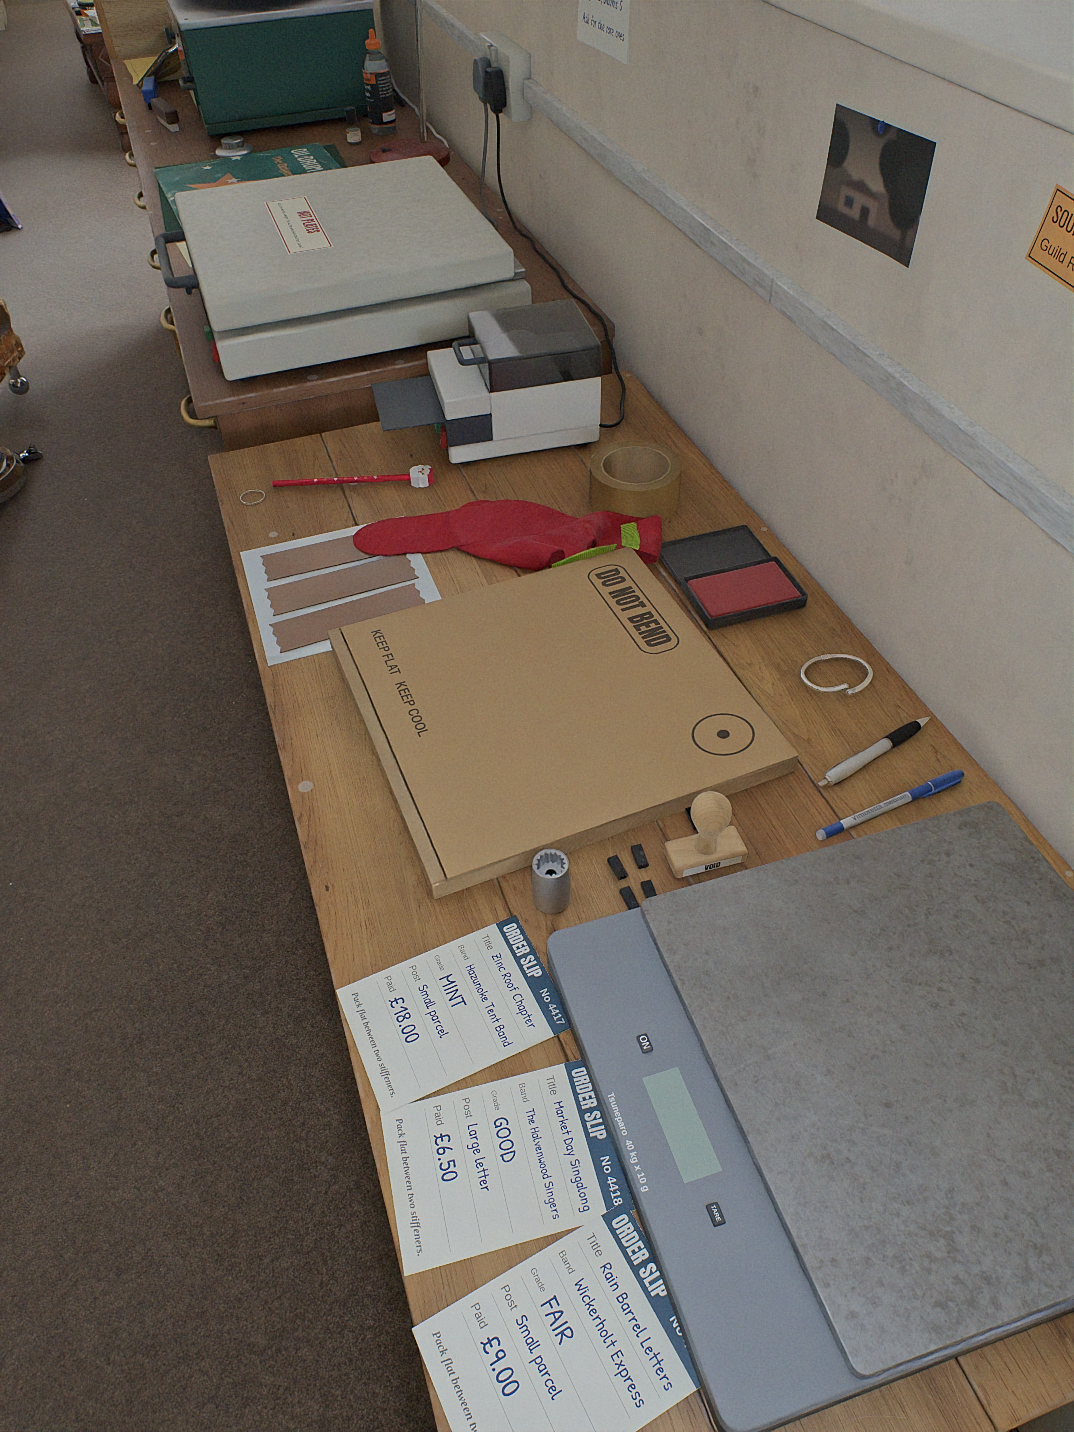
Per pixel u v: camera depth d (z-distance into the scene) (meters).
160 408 2.915
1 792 1.922
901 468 0.919
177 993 1.615
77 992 1.623
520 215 1.735
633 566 1.070
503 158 1.742
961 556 0.872
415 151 1.877
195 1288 1.320
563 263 1.599
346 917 0.807
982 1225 0.593
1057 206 0.685
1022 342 0.746
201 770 1.943
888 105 0.816
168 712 2.056
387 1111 0.695
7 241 3.819
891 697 0.955
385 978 0.767
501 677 0.960
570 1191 0.656
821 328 0.953
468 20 1.730
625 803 0.849
